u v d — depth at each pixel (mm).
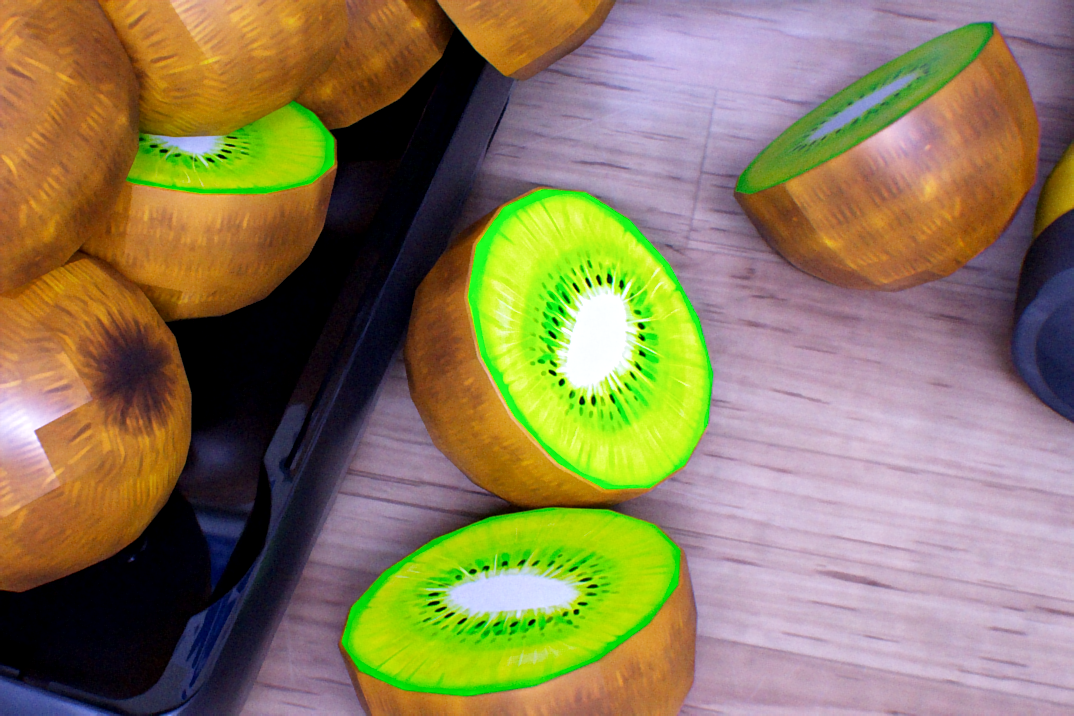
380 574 406
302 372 416
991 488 437
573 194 427
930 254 433
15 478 371
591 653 366
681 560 383
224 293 413
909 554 429
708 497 437
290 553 404
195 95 395
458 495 439
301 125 431
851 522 434
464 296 402
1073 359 437
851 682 415
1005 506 435
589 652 366
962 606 423
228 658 387
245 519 415
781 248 446
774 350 456
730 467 441
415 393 418
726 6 509
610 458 409
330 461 414
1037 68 496
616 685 366
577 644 369
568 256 421
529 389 404
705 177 482
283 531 400
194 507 417
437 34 455
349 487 441
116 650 401
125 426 377
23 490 371
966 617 422
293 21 393
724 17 507
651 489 413
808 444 444
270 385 431
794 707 412
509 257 412
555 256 419
